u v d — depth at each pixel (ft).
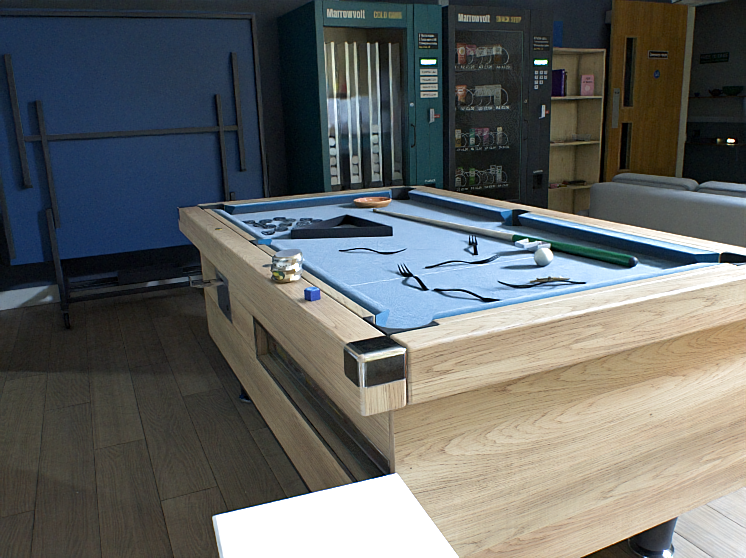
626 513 4.435
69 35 11.089
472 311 3.718
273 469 7.063
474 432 3.654
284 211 8.598
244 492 6.646
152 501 6.531
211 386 9.288
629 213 10.310
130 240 12.315
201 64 12.146
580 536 4.275
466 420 3.608
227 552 2.809
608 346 3.806
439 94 13.842
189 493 6.659
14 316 12.949
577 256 5.520
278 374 5.790
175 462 7.265
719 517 5.940
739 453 4.882
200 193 12.687
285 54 14.270
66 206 11.692
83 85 11.364
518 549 4.040
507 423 3.749
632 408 4.205
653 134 19.498
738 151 23.827
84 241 11.961
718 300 4.162
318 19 12.352
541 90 14.963
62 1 12.680
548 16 14.588
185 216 7.848
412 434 3.466
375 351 3.142
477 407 3.621
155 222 12.441
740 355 4.596
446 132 14.255
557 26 17.281
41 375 9.877
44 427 8.183
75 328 12.072
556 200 19.210
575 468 4.096
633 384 4.155
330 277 4.611
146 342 11.194
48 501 6.570
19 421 8.366
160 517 6.263
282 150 15.327
